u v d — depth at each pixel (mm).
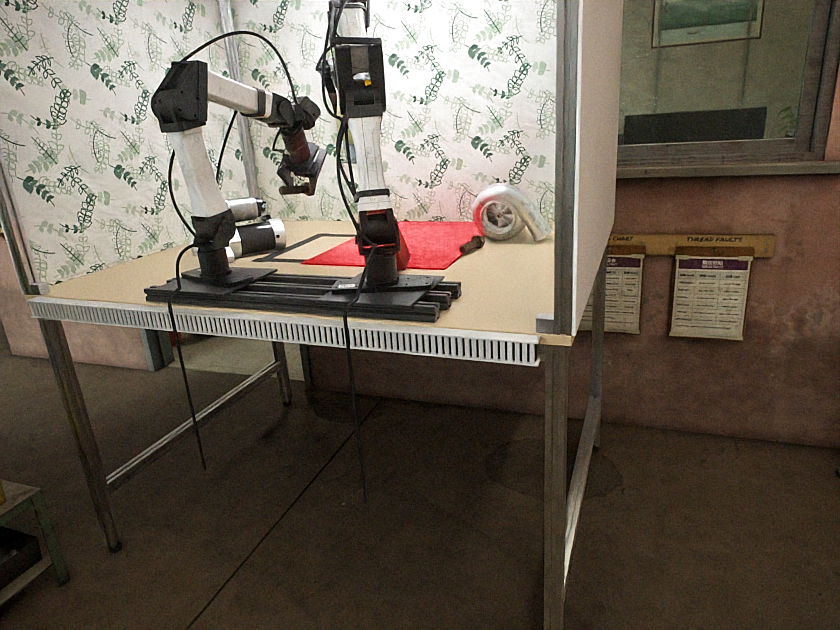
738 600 1389
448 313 1094
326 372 2571
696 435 2066
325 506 1827
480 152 1866
